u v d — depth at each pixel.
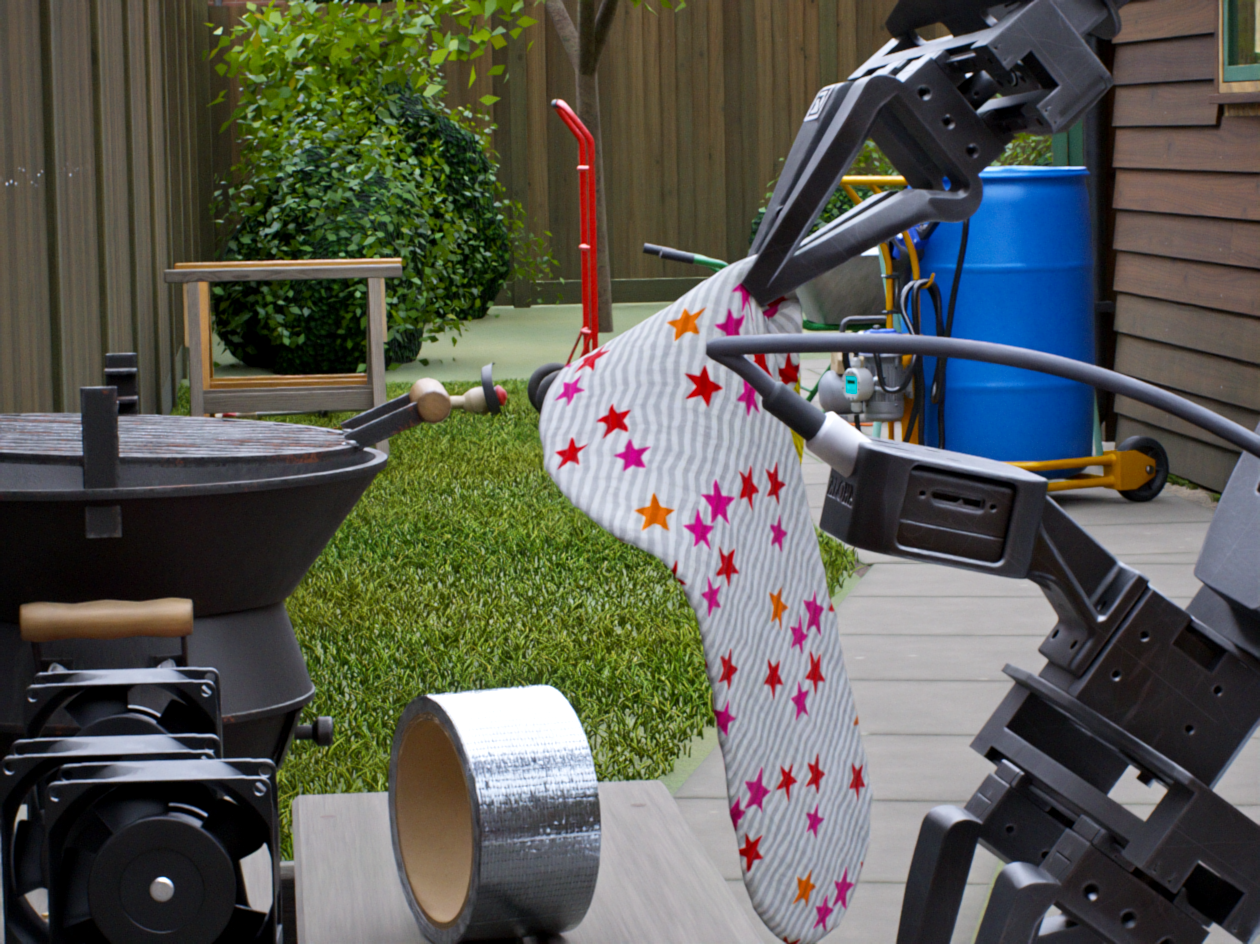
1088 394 9.690
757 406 1.135
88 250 7.703
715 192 21.259
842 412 12.508
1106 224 11.045
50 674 1.519
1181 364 10.220
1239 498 0.893
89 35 8.034
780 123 21.258
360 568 8.384
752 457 1.131
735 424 1.127
